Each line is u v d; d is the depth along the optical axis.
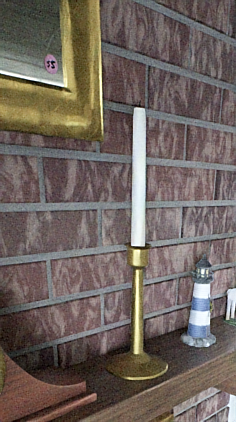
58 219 0.634
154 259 0.817
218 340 0.904
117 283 0.766
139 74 0.659
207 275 0.814
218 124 0.842
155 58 0.675
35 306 0.658
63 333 0.709
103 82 0.617
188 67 0.737
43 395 0.576
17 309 0.637
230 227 0.976
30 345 0.667
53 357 0.709
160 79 0.693
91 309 0.738
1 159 0.544
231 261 1.025
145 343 0.861
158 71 0.685
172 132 0.749
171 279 0.882
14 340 0.643
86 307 0.728
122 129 0.668
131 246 0.652
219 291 1.024
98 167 0.656
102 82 0.616
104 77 0.616
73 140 0.611
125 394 0.667
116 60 0.622
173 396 0.748
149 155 0.726
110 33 0.602
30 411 0.568
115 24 0.603
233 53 0.802
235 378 1.017
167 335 0.910
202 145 0.817
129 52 0.641
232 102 0.842
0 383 0.512
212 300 1.017
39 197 0.600
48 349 0.696
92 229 0.687
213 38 0.752
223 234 0.973
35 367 0.687
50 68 0.534
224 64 0.793
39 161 0.589
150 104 0.695
